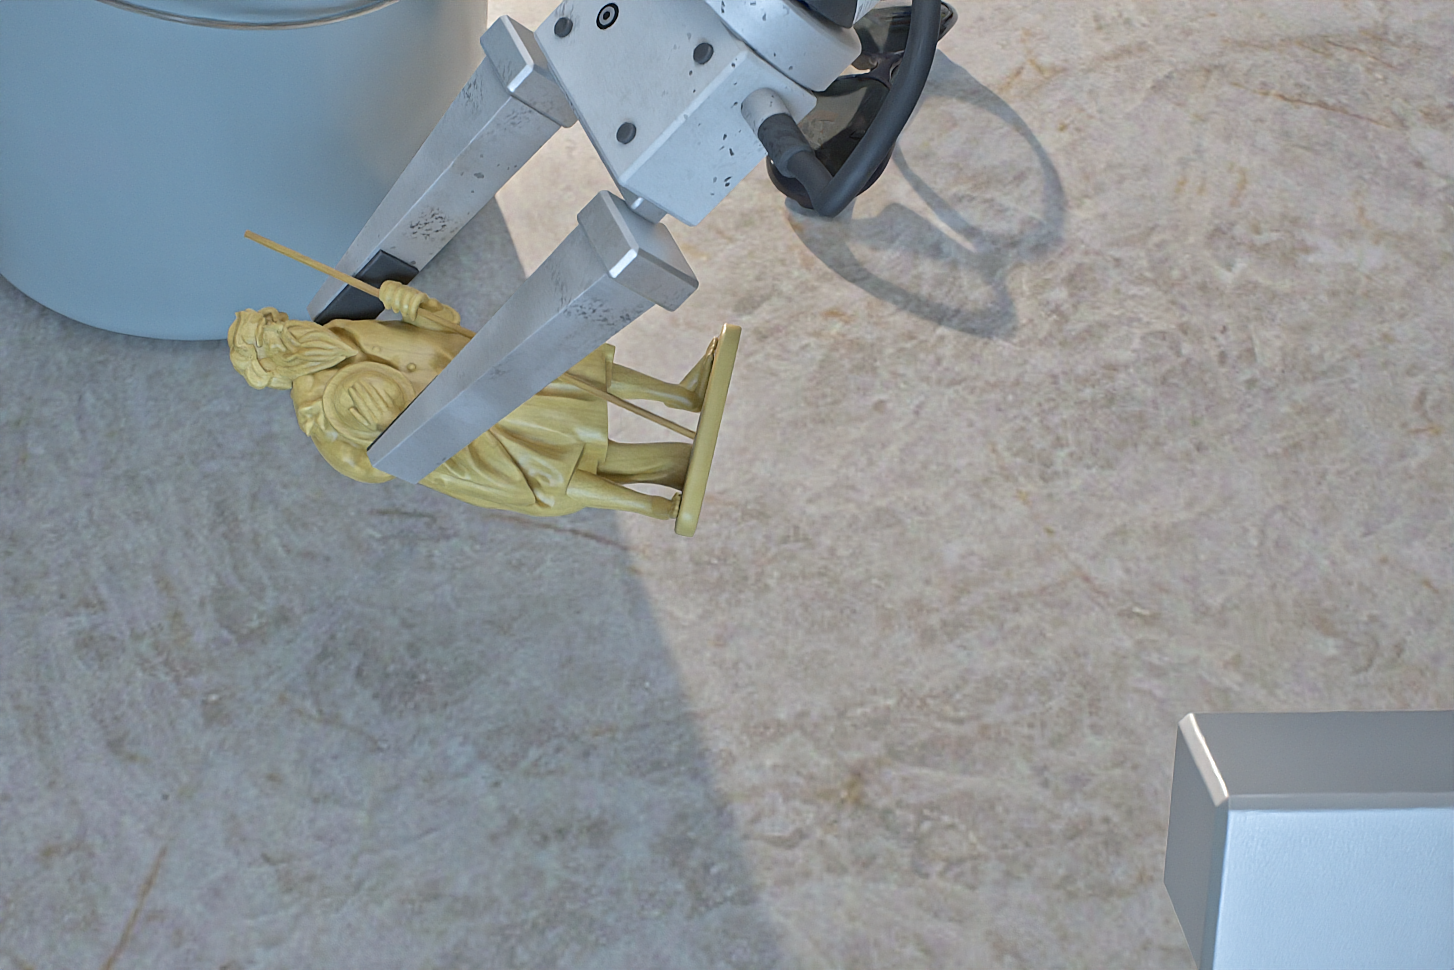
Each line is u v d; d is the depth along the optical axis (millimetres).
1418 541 812
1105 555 805
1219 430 849
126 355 865
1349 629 784
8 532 803
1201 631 782
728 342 692
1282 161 959
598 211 620
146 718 748
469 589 789
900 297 896
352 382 671
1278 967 299
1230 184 948
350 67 786
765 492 823
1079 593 793
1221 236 925
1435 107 988
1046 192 942
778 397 856
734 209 931
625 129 617
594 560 799
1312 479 832
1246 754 301
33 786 728
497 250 911
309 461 829
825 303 893
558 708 754
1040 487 827
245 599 784
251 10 745
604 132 624
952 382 864
